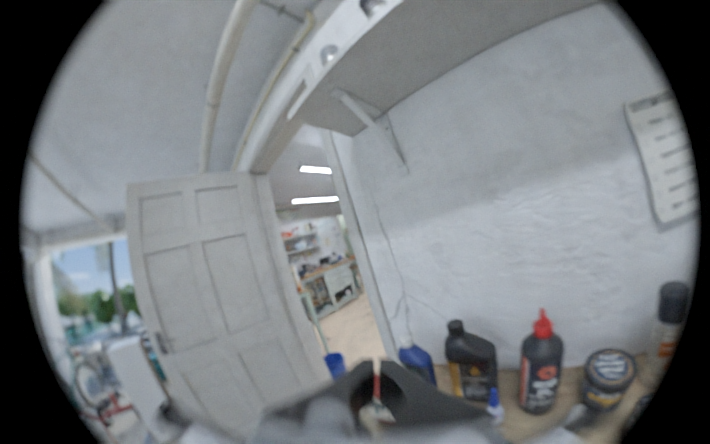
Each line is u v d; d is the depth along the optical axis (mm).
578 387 139
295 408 50
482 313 349
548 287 250
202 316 823
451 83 317
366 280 562
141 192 701
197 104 830
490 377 241
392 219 484
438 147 371
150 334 573
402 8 162
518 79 225
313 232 3927
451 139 348
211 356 767
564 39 130
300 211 4069
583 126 167
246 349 916
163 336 623
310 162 2352
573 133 184
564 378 180
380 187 493
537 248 264
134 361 614
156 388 656
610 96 110
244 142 1226
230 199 1109
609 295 156
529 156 252
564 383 170
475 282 357
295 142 1779
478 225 341
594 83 125
